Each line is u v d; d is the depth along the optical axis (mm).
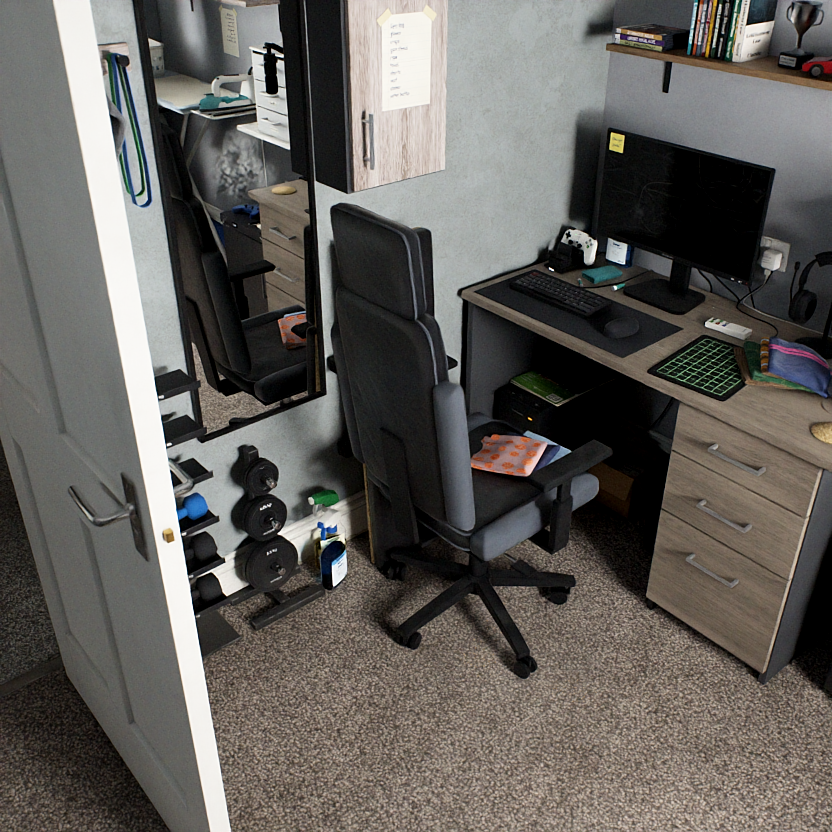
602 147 2980
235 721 2324
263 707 2363
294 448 2652
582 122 2885
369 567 2827
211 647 2525
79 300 1316
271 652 2525
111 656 1915
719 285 2812
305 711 2352
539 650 2532
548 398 2960
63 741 2272
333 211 1891
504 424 2635
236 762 2220
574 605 2684
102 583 1812
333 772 2196
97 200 1108
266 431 2557
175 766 1856
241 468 2553
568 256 2912
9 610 2665
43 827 2071
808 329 2568
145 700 1866
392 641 2561
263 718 2333
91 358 1366
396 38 2119
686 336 2535
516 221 2873
